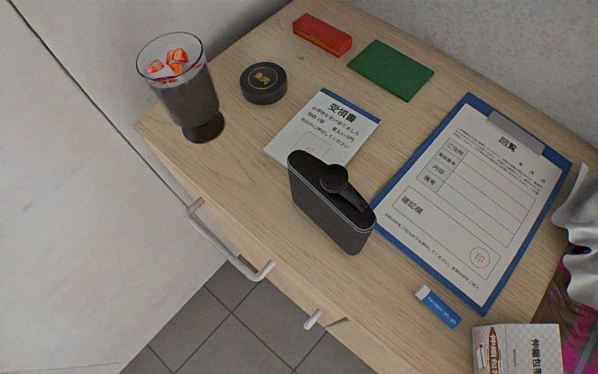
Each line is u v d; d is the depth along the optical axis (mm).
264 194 370
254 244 421
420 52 456
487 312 309
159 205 663
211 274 1146
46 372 667
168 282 912
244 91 411
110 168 498
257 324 1143
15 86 310
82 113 401
